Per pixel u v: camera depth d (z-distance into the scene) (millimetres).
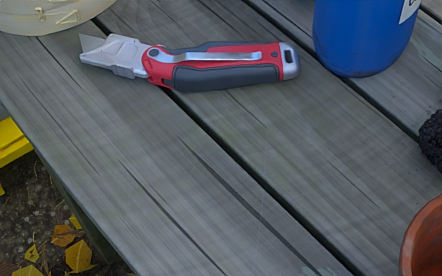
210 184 392
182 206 384
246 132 412
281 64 418
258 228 374
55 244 1226
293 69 419
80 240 1231
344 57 410
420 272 345
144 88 434
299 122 414
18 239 1233
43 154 408
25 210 1269
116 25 467
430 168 392
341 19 382
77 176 398
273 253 365
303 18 465
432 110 416
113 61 431
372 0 360
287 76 422
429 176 389
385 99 422
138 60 430
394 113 417
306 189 388
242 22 464
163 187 392
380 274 355
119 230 376
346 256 363
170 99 429
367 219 375
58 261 1206
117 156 405
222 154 403
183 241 371
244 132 412
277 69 417
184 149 406
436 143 372
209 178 394
